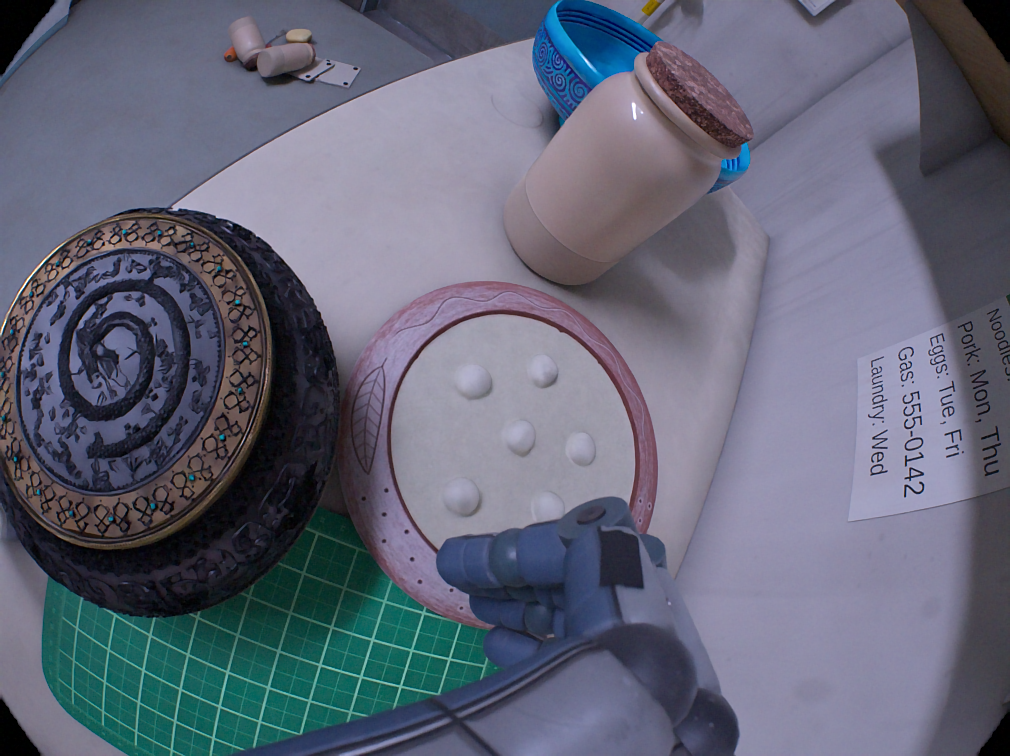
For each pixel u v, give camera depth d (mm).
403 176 325
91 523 95
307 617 207
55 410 97
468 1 1253
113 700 127
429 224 323
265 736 169
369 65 1305
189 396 127
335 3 1339
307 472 163
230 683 173
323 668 201
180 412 124
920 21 177
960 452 172
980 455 155
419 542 233
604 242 298
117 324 117
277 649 193
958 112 229
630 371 353
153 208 150
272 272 172
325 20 1282
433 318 280
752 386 436
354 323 274
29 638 104
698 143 212
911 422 225
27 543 86
